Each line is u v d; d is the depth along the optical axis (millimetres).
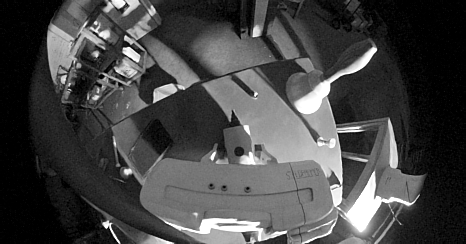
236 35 1058
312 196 73
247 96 197
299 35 1010
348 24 844
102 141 218
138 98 1064
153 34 1204
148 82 1076
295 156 177
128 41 1161
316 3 1102
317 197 69
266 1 598
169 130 201
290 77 189
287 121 186
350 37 961
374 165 167
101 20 481
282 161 178
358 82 872
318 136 177
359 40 940
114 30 798
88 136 1140
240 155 143
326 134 175
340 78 906
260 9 684
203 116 199
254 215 59
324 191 71
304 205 66
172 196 82
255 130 189
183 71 1047
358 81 874
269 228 74
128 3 577
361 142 783
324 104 183
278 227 55
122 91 1116
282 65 199
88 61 827
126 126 213
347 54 64
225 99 199
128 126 212
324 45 972
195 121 199
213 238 163
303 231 52
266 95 194
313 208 60
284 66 199
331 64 935
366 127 310
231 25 1086
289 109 188
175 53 1092
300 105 177
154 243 76
